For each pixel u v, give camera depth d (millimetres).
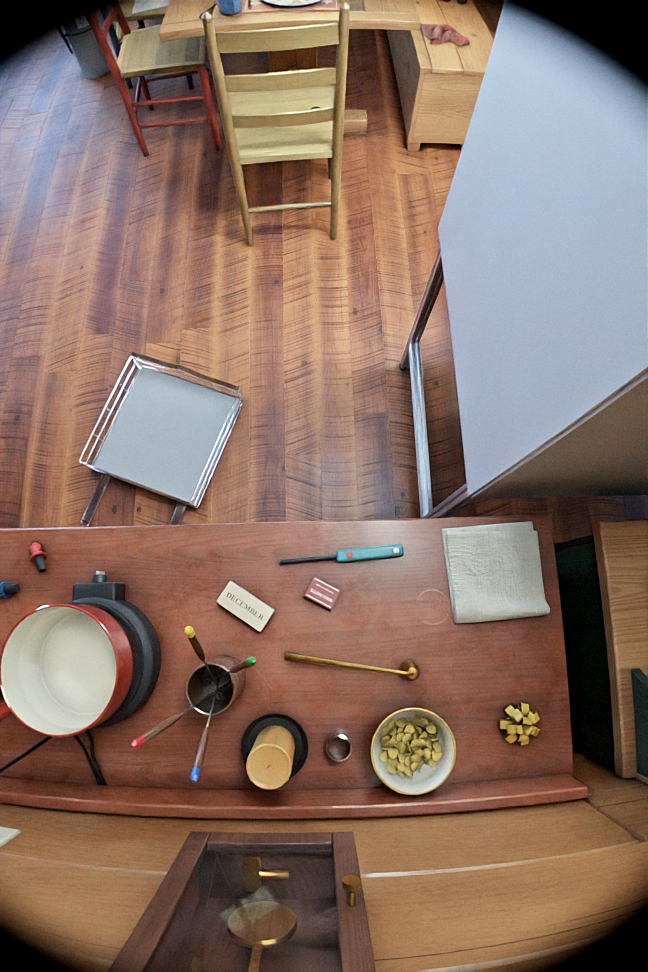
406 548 856
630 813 614
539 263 657
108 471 1715
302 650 819
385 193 2106
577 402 580
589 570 900
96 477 1817
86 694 734
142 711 800
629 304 461
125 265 2042
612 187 464
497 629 820
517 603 820
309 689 804
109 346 1947
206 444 1813
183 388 1868
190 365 1918
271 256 2033
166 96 2308
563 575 1004
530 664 805
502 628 821
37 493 1807
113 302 1998
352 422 1848
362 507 1770
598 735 849
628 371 472
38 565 836
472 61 1734
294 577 848
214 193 2126
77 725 689
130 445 1818
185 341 1944
